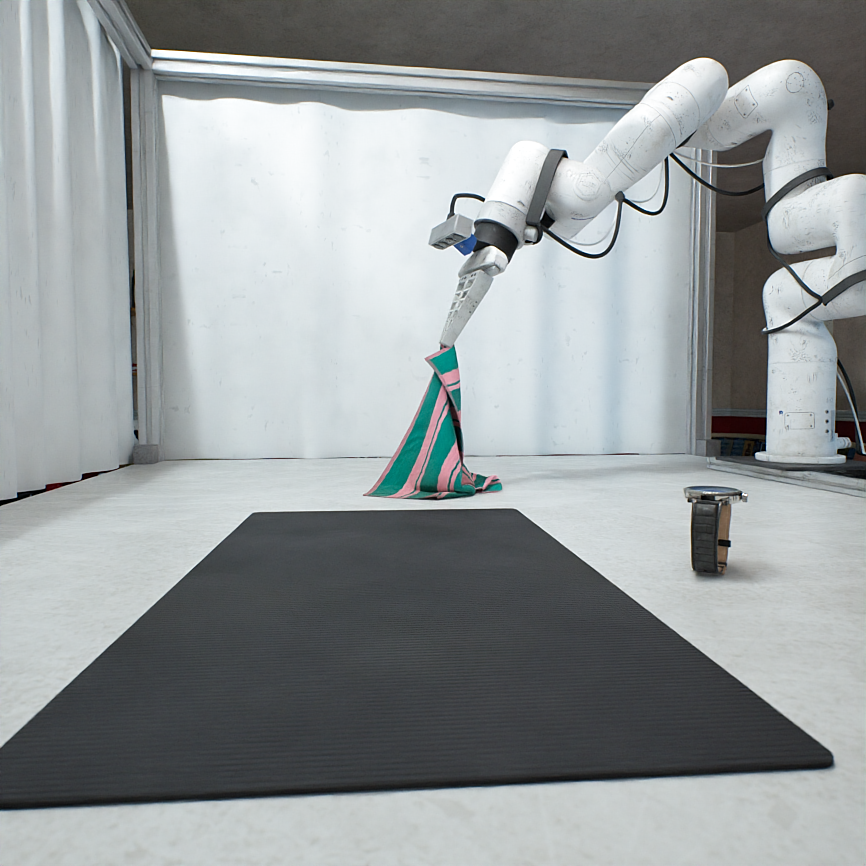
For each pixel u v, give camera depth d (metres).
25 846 0.181
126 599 0.406
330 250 1.370
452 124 1.394
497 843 0.183
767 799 0.203
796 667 0.302
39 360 0.898
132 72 1.250
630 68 2.307
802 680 0.288
